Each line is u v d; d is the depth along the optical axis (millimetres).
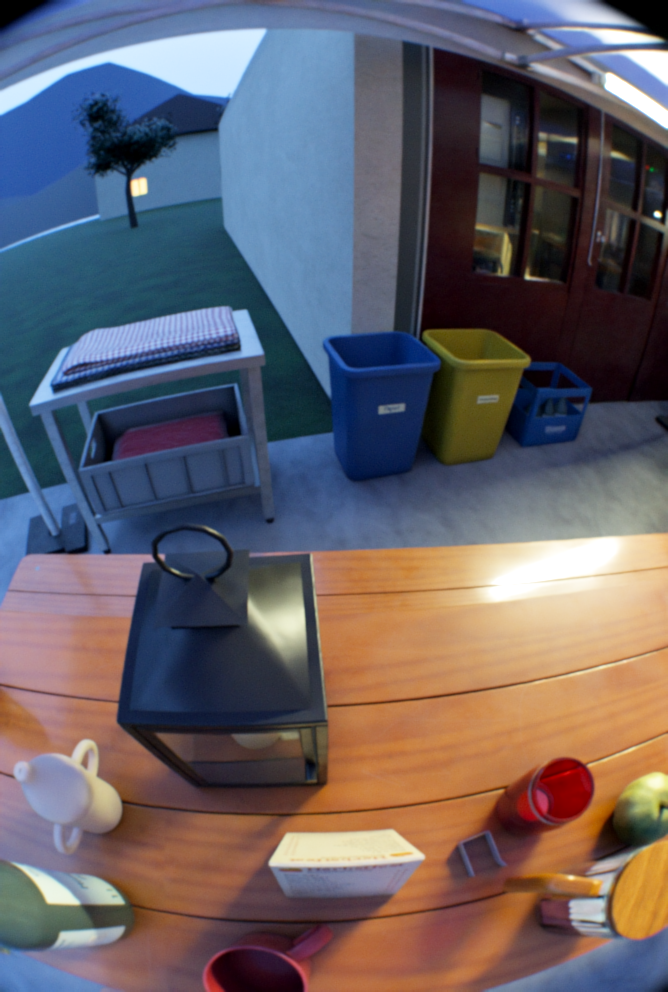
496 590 940
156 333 1315
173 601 249
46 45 431
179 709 257
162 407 1691
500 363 1627
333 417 1934
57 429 1221
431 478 1952
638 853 199
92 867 306
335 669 501
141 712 254
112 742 421
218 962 217
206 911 290
